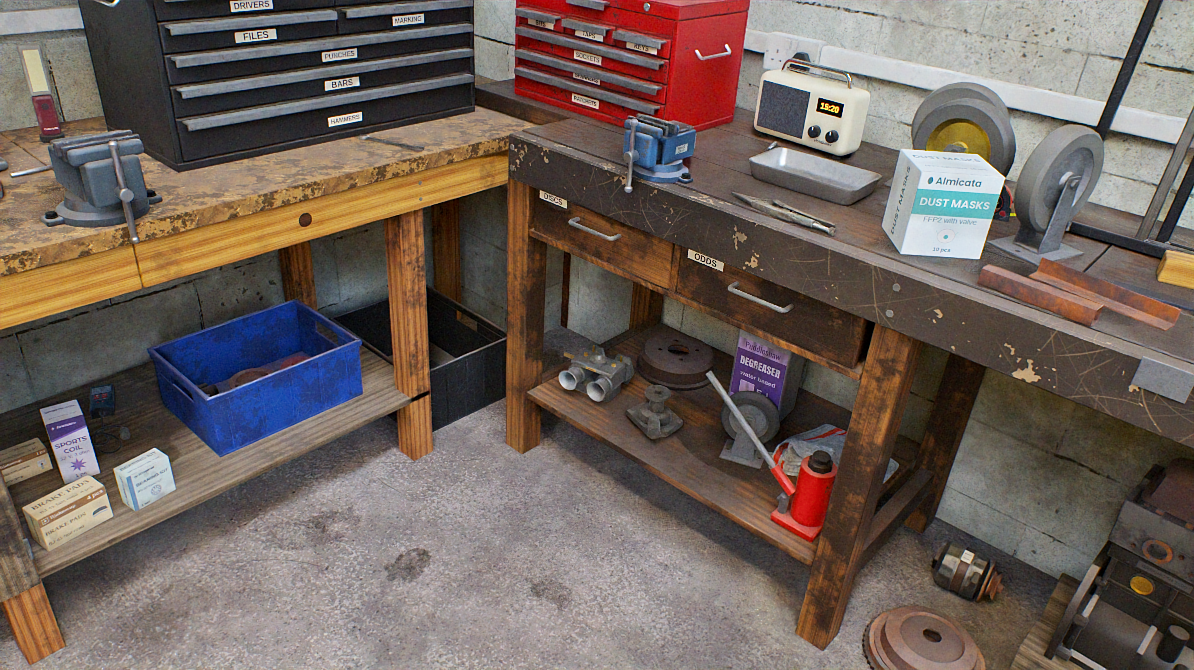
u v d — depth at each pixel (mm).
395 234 2060
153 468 1846
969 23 1852
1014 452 2114
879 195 1747
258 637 1843
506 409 2425
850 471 1684
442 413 2515
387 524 2169
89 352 2246
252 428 2057
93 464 1925
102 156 1426
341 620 1896
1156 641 1596
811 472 1847
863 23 2007
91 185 1420
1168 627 1584
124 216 1508
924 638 1858
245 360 2314
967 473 2221
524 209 2079
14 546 1605
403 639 1862
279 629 1864
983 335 1363
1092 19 1696
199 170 1763
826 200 1699
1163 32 1626
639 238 1856
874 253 1489
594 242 1954
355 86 1970
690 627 1942
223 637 1837
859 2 1997
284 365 2300
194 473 1966
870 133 2087
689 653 1878
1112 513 2001
